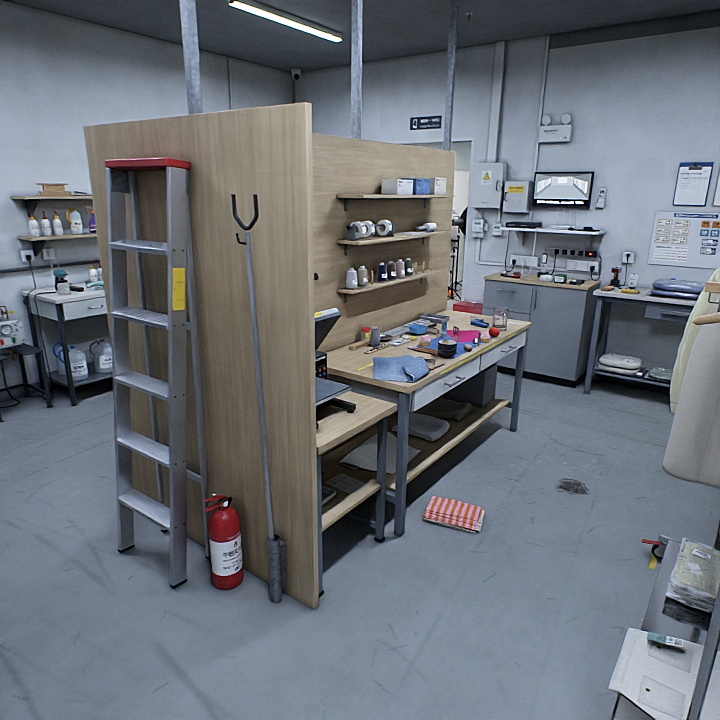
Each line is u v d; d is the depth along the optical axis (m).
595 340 4.511
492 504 2.997
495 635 2.115
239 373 2.155
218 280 2.098
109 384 4.745
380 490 2.580
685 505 3.007
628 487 3.184
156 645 2.051
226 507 2.275
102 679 1.908
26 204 4.218
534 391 4.691
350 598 2.298
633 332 4.732
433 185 3.308
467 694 1.866
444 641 2.084
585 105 4.539
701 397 1.930
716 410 1.928
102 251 2.535
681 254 4.377
